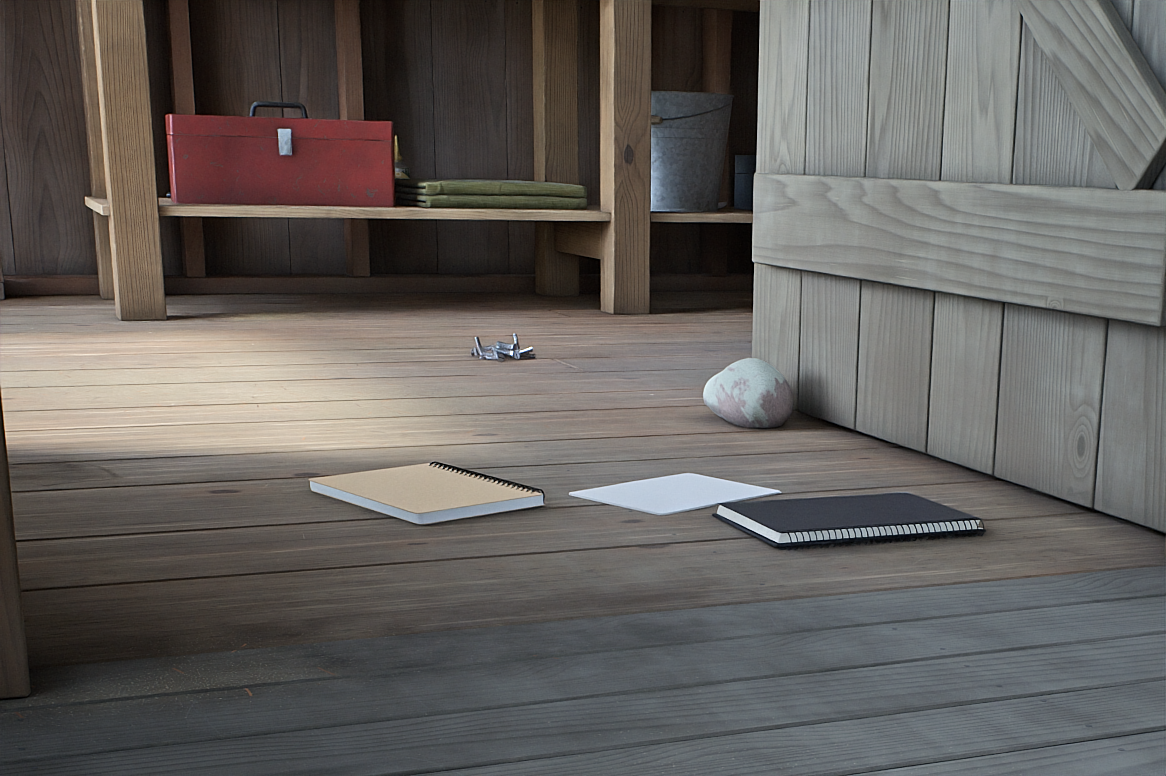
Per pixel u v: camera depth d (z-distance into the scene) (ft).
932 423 6.380
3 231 12.335
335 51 12.983
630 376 8.714
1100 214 5.185
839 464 6.341
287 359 9.006
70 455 6.075
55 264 12.538
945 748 3.280
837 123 6.859
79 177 12.455
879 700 3.562
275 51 12.801
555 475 5.961
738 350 10.050
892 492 5.828
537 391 8.063
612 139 11.763
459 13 13.299
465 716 3.385
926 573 4.684
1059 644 4.037
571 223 13.004
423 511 5.115
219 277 12.781
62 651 3.739
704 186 12.500
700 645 3.927
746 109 14.514
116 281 10.644
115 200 10.508
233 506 5.294
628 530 5.116
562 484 5.801
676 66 14.154
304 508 5.295
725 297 13.904
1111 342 5.311
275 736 3.239
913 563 4.797
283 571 4.509
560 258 13.478
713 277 14.473
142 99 10.425
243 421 6.935
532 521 5.202
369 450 6.350
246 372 8.441
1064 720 3.467
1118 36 5.047
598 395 7.988
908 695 3.601
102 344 9.437
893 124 6.443
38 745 3.154
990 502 5.703
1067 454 5.587
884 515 5.190
